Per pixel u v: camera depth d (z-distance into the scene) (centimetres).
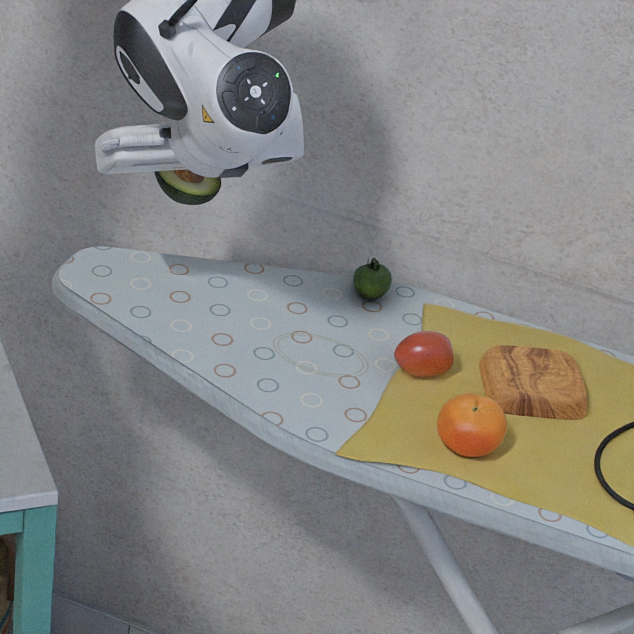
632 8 158.7
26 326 210.2
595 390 166.9
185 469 212.9
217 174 142.4
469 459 153.1
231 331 166.2
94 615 233.2
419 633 212.8
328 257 187.4
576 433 159.5
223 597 222.8
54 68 187.8
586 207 171.9
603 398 165.8
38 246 202.5
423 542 173.9
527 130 169.8
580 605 200.3
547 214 174.1
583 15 161.0
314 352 165.1
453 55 168.5
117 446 215.3
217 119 128.0
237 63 127.1
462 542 202.0
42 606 142.4
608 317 177.8
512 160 172.3
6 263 205.9
